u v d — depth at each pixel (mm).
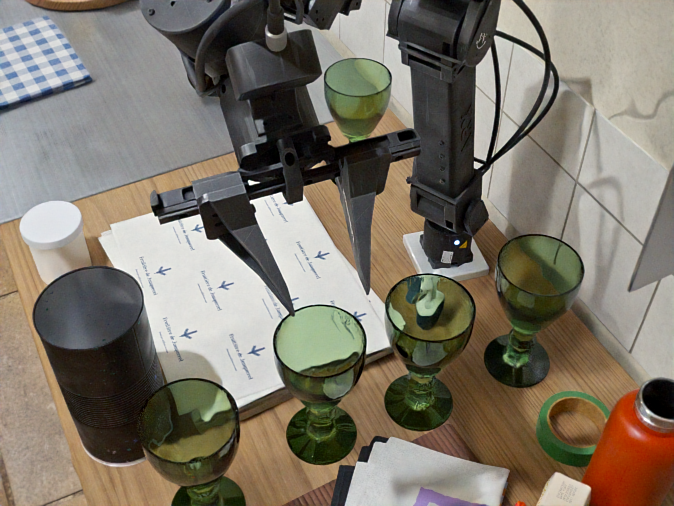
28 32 1455
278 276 504
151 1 495
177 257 1059
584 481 814
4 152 1248
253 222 507
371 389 960
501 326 1024
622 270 956
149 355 818
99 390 793
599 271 997
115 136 1274
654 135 843
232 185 507
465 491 852
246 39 511
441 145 884
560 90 952
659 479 728
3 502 1834
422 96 848
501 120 1082
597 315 1030
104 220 1148
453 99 828
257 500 865
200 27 482
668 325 913
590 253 1001
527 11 679
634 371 1003
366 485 859
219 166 1227
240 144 528
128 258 1057
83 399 806
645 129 852
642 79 832
